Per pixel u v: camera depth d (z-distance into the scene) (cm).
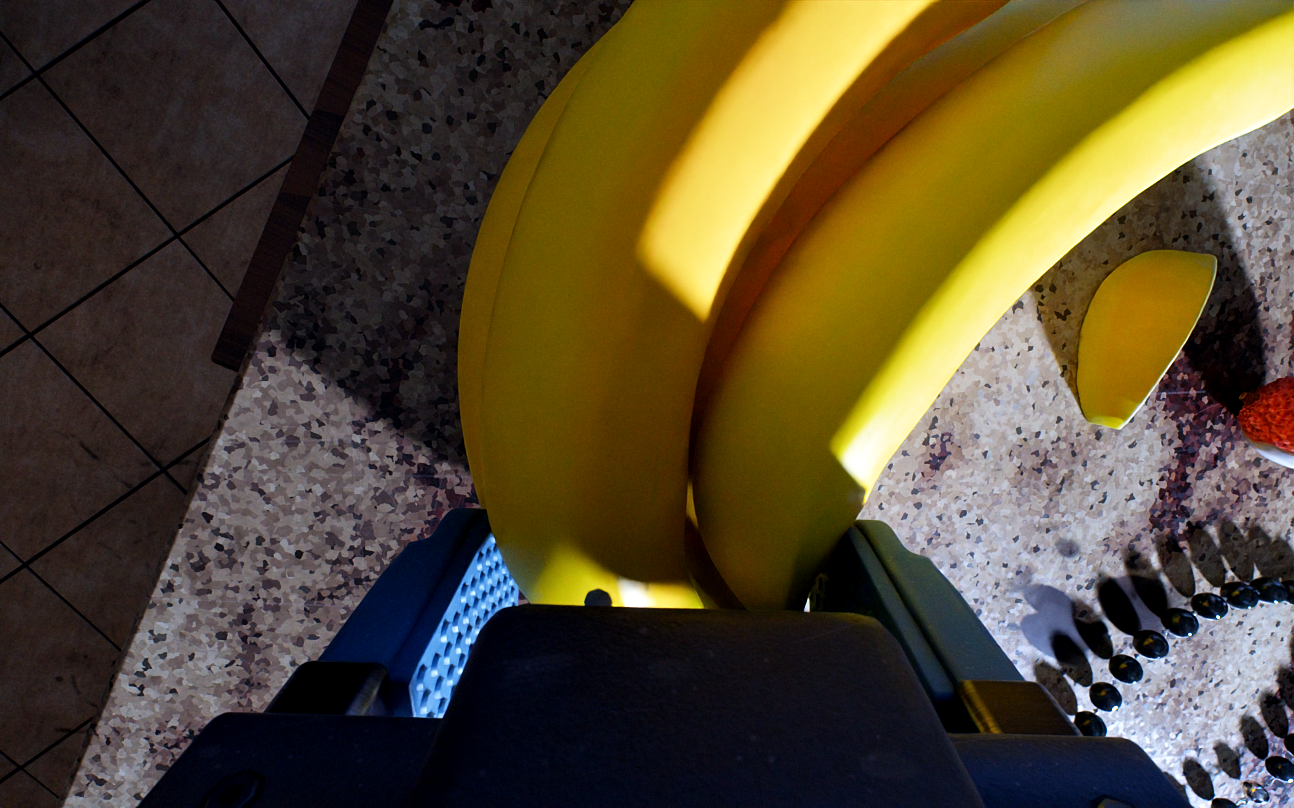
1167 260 19.3
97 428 100.0
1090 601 23.1
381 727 5.6
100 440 100.4
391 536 18.6
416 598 8.3
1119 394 19.9
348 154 16.5
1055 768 5.4
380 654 7.3
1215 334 21.7
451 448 18.4
